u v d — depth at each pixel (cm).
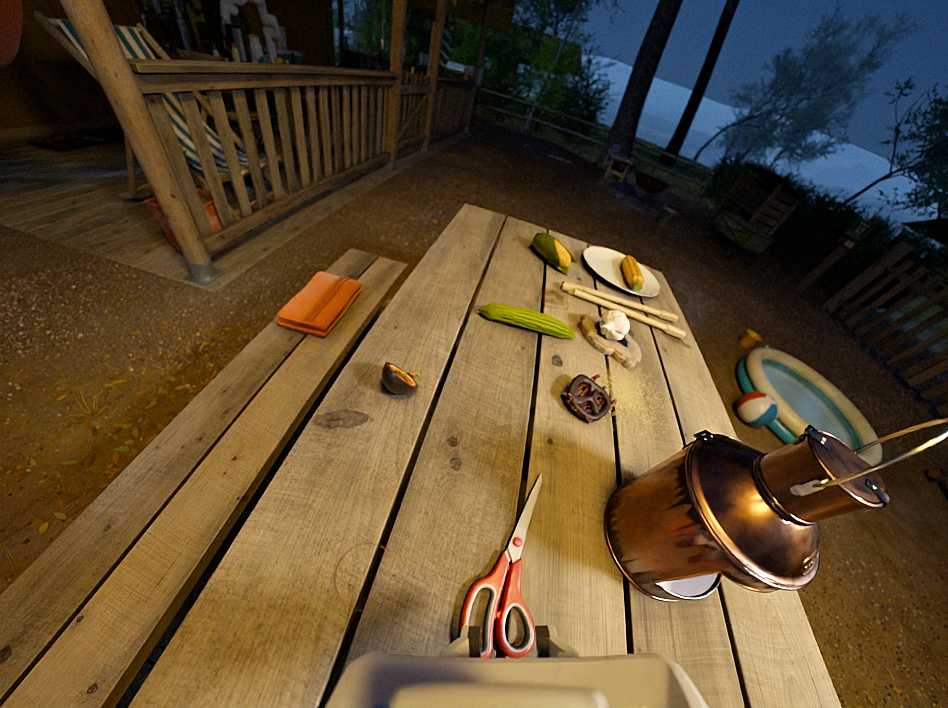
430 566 29.5
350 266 109.4
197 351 118.3
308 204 226.0
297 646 22.7
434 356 49.0
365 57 512.3
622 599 30.8
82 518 43.8
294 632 23.3
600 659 15.6
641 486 33.0
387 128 292.2
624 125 629.0
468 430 41.6
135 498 48.0
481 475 37.6
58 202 163.0
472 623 26.8
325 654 22.8
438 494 34.9
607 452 44.1
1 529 65.9
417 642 24.9
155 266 145.2
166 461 53.4
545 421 45.4
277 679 21.0
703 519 23.5
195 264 138.6
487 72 754.0
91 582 39.2
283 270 166.0
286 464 32.7
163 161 106.2
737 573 22.0
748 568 21.1
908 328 492.6
